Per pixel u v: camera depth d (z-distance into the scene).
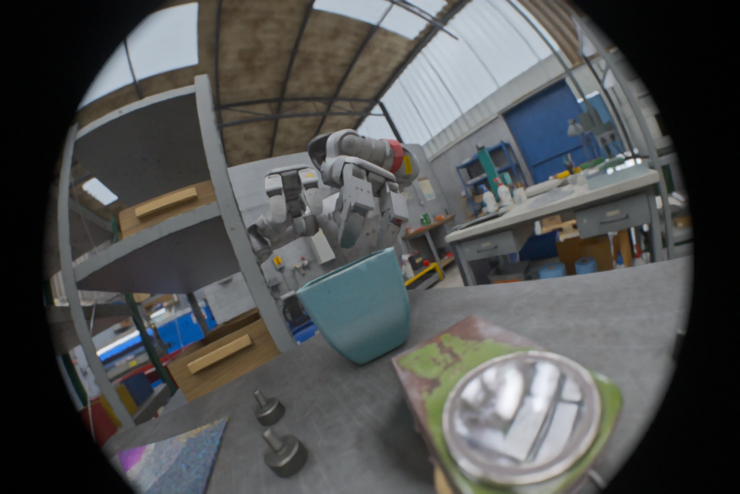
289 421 0.130
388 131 4.936
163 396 0.370
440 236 3.476
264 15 1.543
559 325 0.103
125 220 0.263
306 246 2.692
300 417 0.132
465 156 3.622
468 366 0.085
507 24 1.776
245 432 0.125
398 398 0.119
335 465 0.081
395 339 0.175
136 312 0.418
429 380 0.089
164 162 0.420
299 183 0.339
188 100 0.304
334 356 0.220
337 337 0.158
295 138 5.041
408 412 0.103
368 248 0.545
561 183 1.060
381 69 3.610
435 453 0.052
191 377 0.299
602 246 0.766
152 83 1.468
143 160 0.354
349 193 0.214
